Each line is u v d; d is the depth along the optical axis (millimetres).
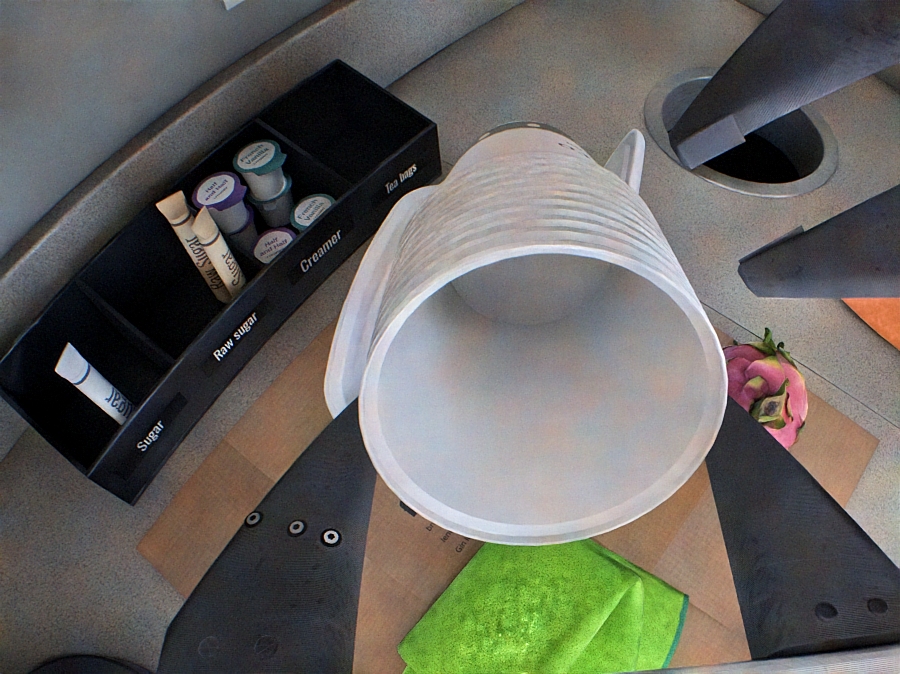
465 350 181
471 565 344
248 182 347
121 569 305
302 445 358
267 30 329
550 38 533
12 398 252
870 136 601
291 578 107
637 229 127
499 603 331
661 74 551
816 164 586
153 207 304
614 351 188
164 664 91
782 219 524
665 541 405
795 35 135
